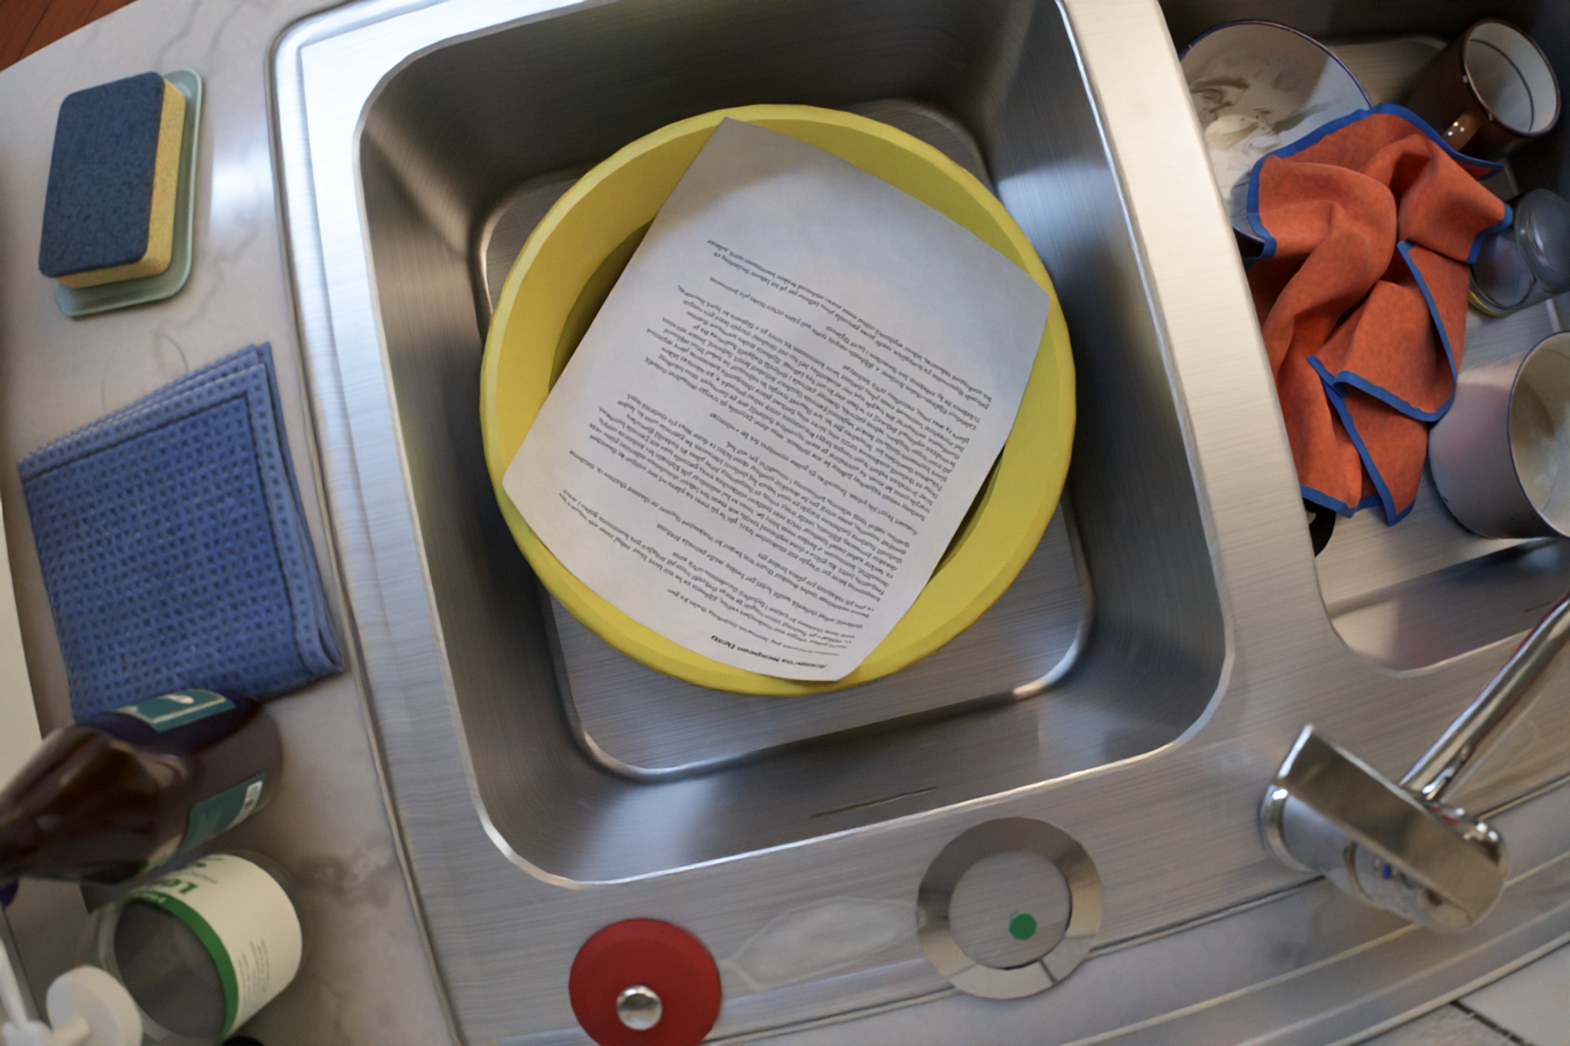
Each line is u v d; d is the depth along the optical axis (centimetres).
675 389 59.2
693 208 60.2
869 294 60.2
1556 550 63.7
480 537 57.5
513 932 48.0
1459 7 63.9
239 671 47.4
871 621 58.0
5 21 113.9
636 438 59.5
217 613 48.2
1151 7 50.3
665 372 59.5
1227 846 48.3
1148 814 48.4
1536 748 48.6
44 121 50.0
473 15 50.1
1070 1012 48.2
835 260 60.4
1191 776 48.5
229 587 48.3
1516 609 53.6
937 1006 48.1
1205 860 48.3
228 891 42.2
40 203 49.8
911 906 48.1
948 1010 48.1
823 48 59.5
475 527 57.1
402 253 54.2
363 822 48.4
